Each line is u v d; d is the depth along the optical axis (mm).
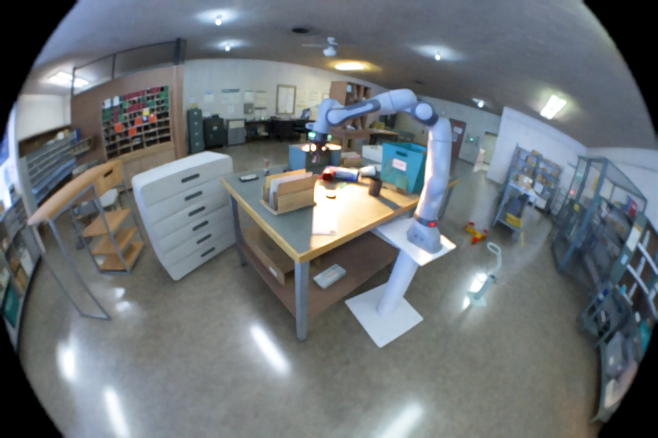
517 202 2831
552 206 4537
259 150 5417
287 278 1348
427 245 973
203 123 5183
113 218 1246
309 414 806
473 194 4348
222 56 4305
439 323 1373
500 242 2522
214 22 1982
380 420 784
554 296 1516
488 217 3270
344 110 820
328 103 895
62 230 1413
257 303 1412
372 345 1219
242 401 803
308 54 4844
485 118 7597
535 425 418
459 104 8338
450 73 4025
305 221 921
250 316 1307
